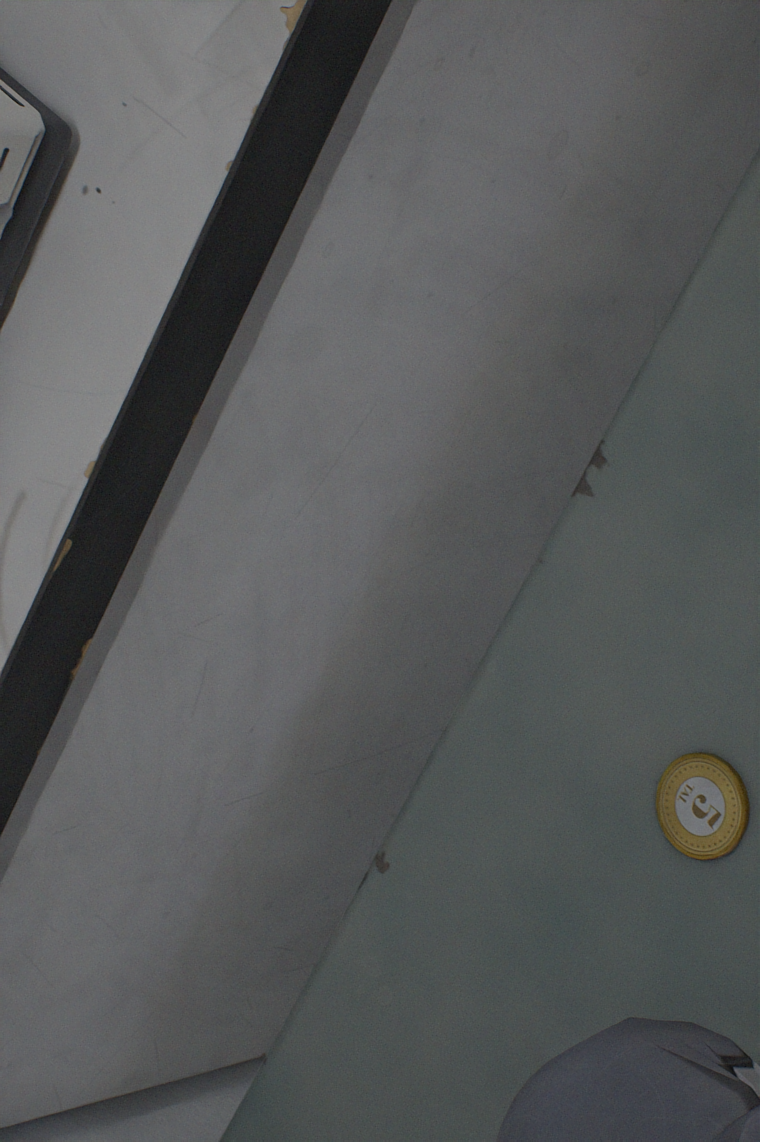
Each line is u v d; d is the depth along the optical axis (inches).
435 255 26.88
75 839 28.98
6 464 25.75
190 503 26.65
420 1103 29.01
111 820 29.24
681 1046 5.94
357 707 31.35
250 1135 30.68
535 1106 5.94
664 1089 5.75
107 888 30.05
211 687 28.97
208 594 27.84
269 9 23.28
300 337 26.20
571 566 27.35
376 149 25.19
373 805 33.09
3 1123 31.72
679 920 26.72
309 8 22.99
